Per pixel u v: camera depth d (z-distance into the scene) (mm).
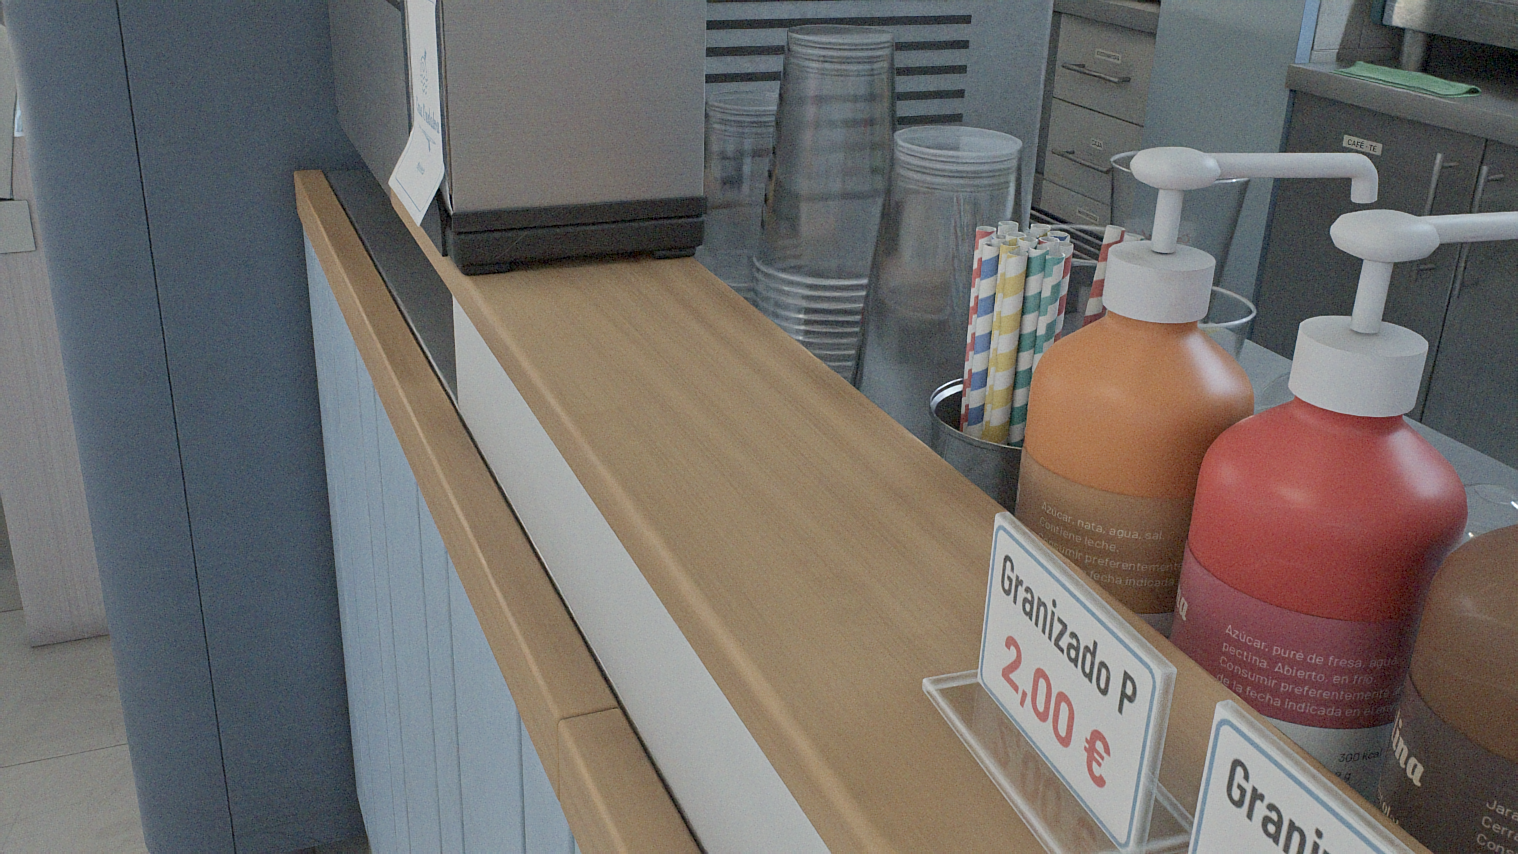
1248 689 422
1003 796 333
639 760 581
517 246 684
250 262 1502
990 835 320
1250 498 409
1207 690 377
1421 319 2243
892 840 317
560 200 685
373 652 1358
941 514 466
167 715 1669
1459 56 2548
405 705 1177
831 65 724
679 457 500
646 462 496
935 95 1000
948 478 492
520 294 660
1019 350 574
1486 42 2186
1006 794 333
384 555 1176
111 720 2095
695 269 705
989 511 470
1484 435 2160
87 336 1486
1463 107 2093
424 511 929
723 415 536
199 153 1442
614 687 634
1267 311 2558
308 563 1656
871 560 436
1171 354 471
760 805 470
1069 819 326
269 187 1481
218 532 1600
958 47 993
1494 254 2105
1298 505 399
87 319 1478
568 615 685
